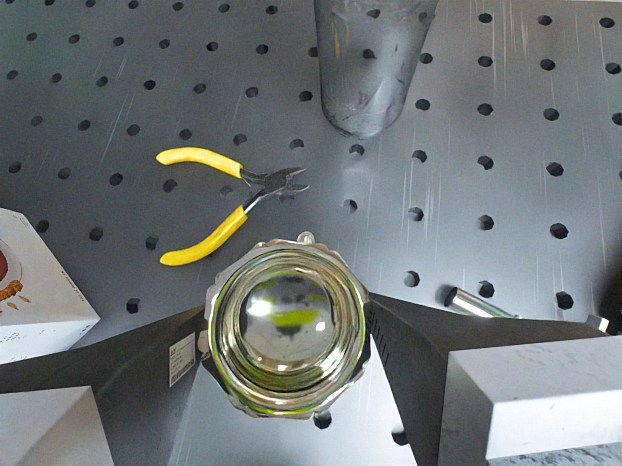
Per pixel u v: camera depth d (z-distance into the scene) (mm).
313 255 93
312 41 251
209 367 82
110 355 55
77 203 226
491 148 211
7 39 282
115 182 237
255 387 85
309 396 85
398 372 72
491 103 221
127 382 51
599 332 55
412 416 64
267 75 245
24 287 169
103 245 215
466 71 231
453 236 196
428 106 228
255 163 223
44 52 273
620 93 215
